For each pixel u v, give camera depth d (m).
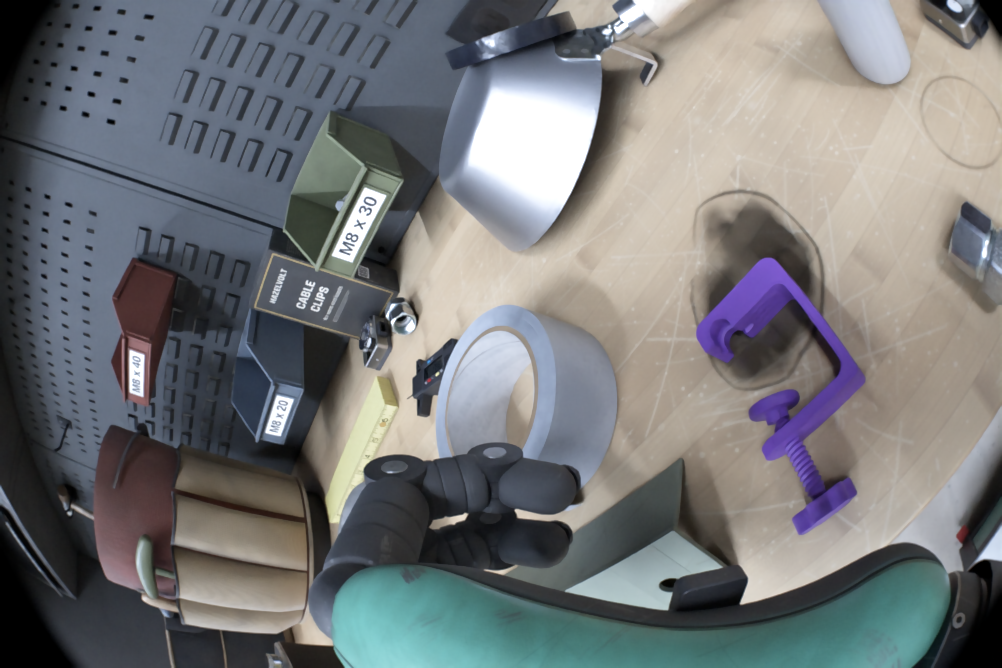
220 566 0.394
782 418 0.156
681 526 0.191
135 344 0.362
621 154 0.293
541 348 0.235
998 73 0.071
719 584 0.068
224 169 0.430
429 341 0.436
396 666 0.065
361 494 0.136
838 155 0.167
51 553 0.490
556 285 0.312
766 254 0.193
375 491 0.134
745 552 0.160
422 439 0.400
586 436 0.229
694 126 0.247
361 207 0.379
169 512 0.390
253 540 0.427
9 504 0.311
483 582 0.077
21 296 0.349
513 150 0.270
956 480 0.540
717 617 0.059
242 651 0.513
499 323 0.271
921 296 0.124
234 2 0.315
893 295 0.136
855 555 0.118
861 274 0.151
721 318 0.186
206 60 0.343
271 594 0.418
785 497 0.155
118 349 0.425
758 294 0.172
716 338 0.191
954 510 0.515
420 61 0.440
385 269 0.542
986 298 0.095
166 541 0.369
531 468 0.155
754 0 0.218
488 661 0.059
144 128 0.351
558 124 0.258
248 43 0.354
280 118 0.423
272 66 0.382
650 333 0.240
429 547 0.148
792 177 0.188
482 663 0.059
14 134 0.221
